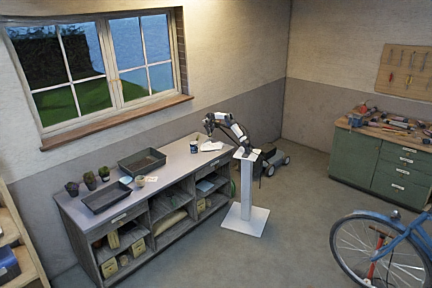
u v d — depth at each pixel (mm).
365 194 3832
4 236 2029
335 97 4341
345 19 3858
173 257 3021
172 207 2990
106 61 2739
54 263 2802
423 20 3332
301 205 3674
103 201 2494
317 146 4856
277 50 4398
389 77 3728
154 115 3120
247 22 3728
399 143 3262
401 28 3478
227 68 3722
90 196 2484
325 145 4747
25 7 2052
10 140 2221
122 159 2936
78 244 2592
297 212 3563
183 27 3072
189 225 3248
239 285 2720
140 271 2882
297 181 4120
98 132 2719
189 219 3331
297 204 3692
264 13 3915
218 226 3389
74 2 2243
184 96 3404
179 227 3226
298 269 2854
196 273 2846
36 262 2188
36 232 2582
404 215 3471
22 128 2252
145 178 2780
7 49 2169
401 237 1908
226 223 3396
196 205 3181
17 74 2251
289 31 4468
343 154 3814
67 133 2604
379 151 3478
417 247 1900
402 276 2765
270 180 4156
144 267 2922
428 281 1953
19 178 2347
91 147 2715
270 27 4103
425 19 3319
